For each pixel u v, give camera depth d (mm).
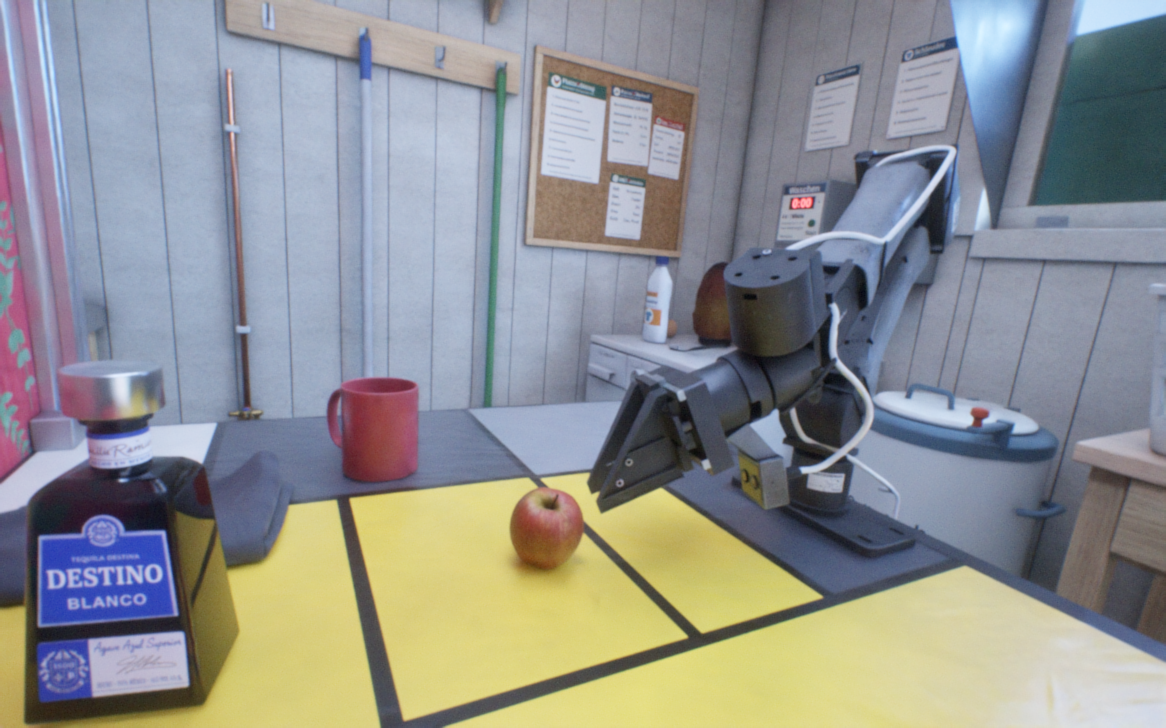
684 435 420
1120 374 1119
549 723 307
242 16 1223
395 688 324
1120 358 1118
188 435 694
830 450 576
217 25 1223
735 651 377
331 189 1396
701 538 531
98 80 1154
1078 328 1174
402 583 424
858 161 604
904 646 396
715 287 1636
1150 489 728
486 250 1615
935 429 1040
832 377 569
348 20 1316
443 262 1565
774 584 462
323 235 1411
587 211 1722
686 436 431
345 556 455
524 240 1658
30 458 593
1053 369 1215
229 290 1344
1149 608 1053
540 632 381
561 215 1685
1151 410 757
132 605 279
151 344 1296
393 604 399
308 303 1430
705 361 1406
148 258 1258
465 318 1631
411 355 1582
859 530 549
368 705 310
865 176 587
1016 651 400
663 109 1765
